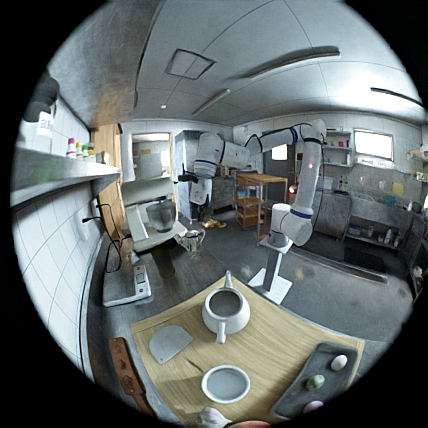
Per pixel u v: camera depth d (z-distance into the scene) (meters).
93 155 0.273
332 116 1.592
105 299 0.208
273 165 3.101
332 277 0.965
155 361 0.100
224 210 3.444
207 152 0.483
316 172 0.594
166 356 0.123
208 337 0.197
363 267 0.825
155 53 0.605
